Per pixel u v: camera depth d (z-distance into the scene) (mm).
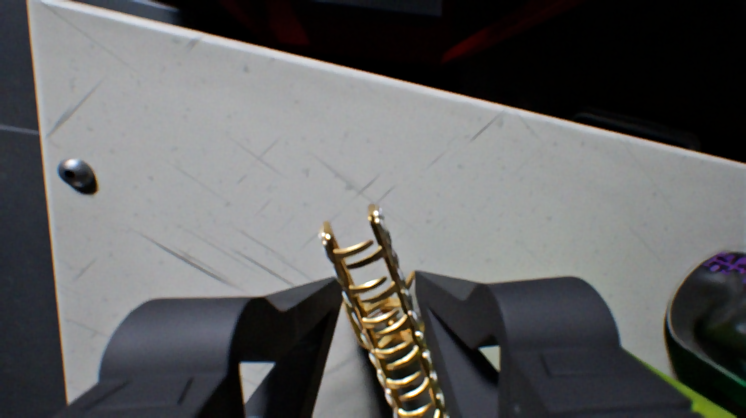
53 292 311
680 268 161
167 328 50
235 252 116
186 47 95
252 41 856
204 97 100
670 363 181
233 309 53
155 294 115
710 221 155
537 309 53
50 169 98
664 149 138
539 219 136
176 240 111
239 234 115
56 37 89
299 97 105
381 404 151
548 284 58
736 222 158
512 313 53
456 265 136
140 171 103
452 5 801
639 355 174
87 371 119
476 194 127
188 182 106
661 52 1085
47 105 93
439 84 980
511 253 139
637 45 1062
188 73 97
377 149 115
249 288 121
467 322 69
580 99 1081
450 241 132
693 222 153
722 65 1143
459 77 985
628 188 140
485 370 87
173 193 107
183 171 105
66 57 91
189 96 99
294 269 123
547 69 1029
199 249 114
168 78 97
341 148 112
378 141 114
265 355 60
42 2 87
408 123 114
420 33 790
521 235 137
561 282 58
